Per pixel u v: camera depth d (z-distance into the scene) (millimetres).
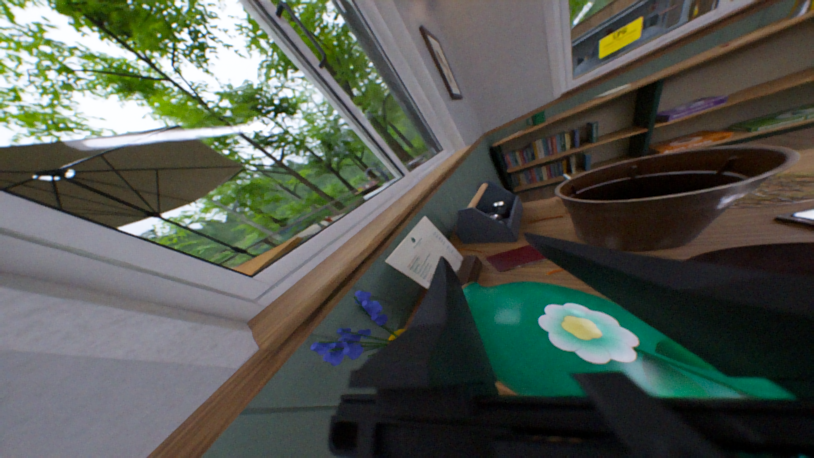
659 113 1195
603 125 1392
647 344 105
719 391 86
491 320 151
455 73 1282
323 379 254
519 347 126
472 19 1150
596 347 109
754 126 1063
